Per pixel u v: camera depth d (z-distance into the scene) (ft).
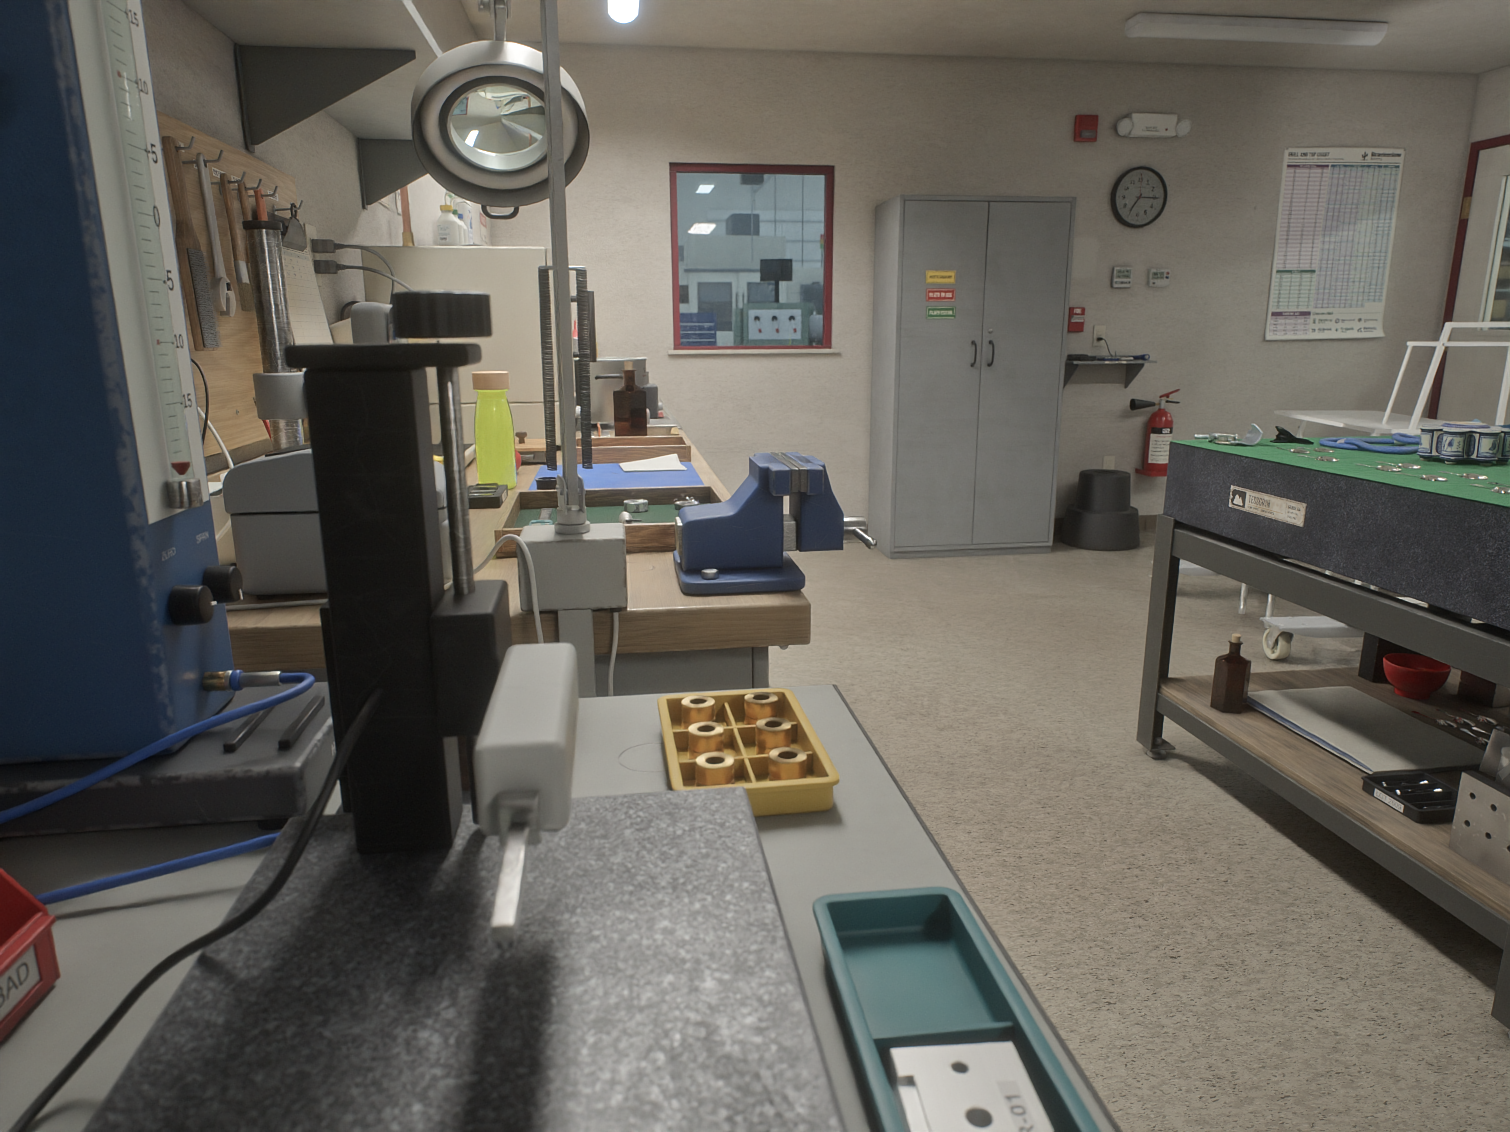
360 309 4.113
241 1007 1.193
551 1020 1.168
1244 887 6.867
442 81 4.046
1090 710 10.083
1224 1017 5.569
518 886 0.983
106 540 1.866
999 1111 1.195
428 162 4.371
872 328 17.339
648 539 3.897
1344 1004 5.671
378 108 6.564
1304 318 18.429
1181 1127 4.802
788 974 1.249
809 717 2.563
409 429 1.394
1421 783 6.707
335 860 1.526
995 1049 1.298
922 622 13.165
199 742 2.060
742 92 16.125
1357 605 6.321
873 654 11.869
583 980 1.240
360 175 7.635
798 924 1.667
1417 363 18.974
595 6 13.855
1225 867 7.124
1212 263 17.929
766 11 14.110
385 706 1.483
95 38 1.766
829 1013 1.449
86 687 1.925
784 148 16.422
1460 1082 5.080
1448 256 18.542
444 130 4.389
